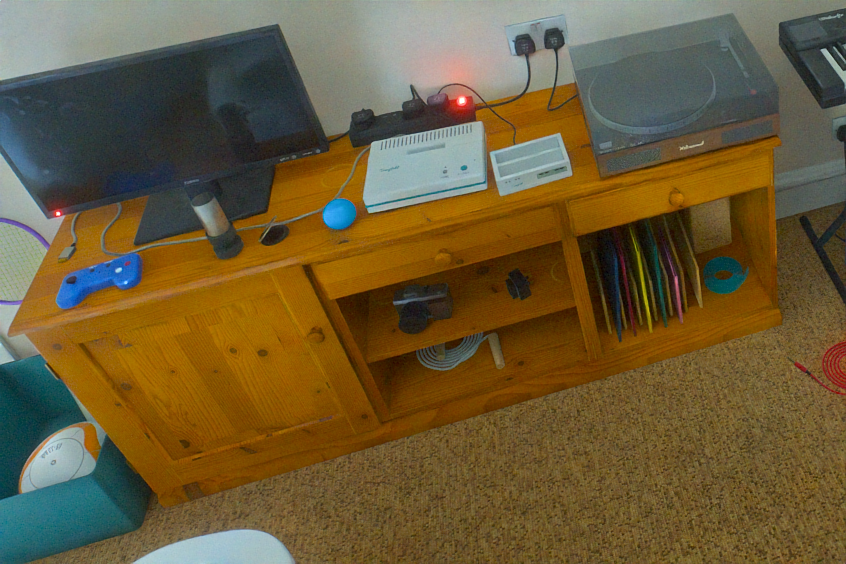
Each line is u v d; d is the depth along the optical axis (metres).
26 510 1.793
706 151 1.856
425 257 1.789
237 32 1.651
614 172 1.808
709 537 1.843
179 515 1.950
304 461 2.020
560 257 2.160
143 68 1.608
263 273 1.674
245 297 1.704
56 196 1.682
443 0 1.937
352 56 1.942
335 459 2.044
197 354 1.746
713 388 2.149
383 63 1.975
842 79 1.916
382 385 2.028
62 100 1.589
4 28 1.687
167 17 1.771
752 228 2.294
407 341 1.968
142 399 1.769
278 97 1.730
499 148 1.928
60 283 1.656
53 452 1.862
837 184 2.632
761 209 2.135
